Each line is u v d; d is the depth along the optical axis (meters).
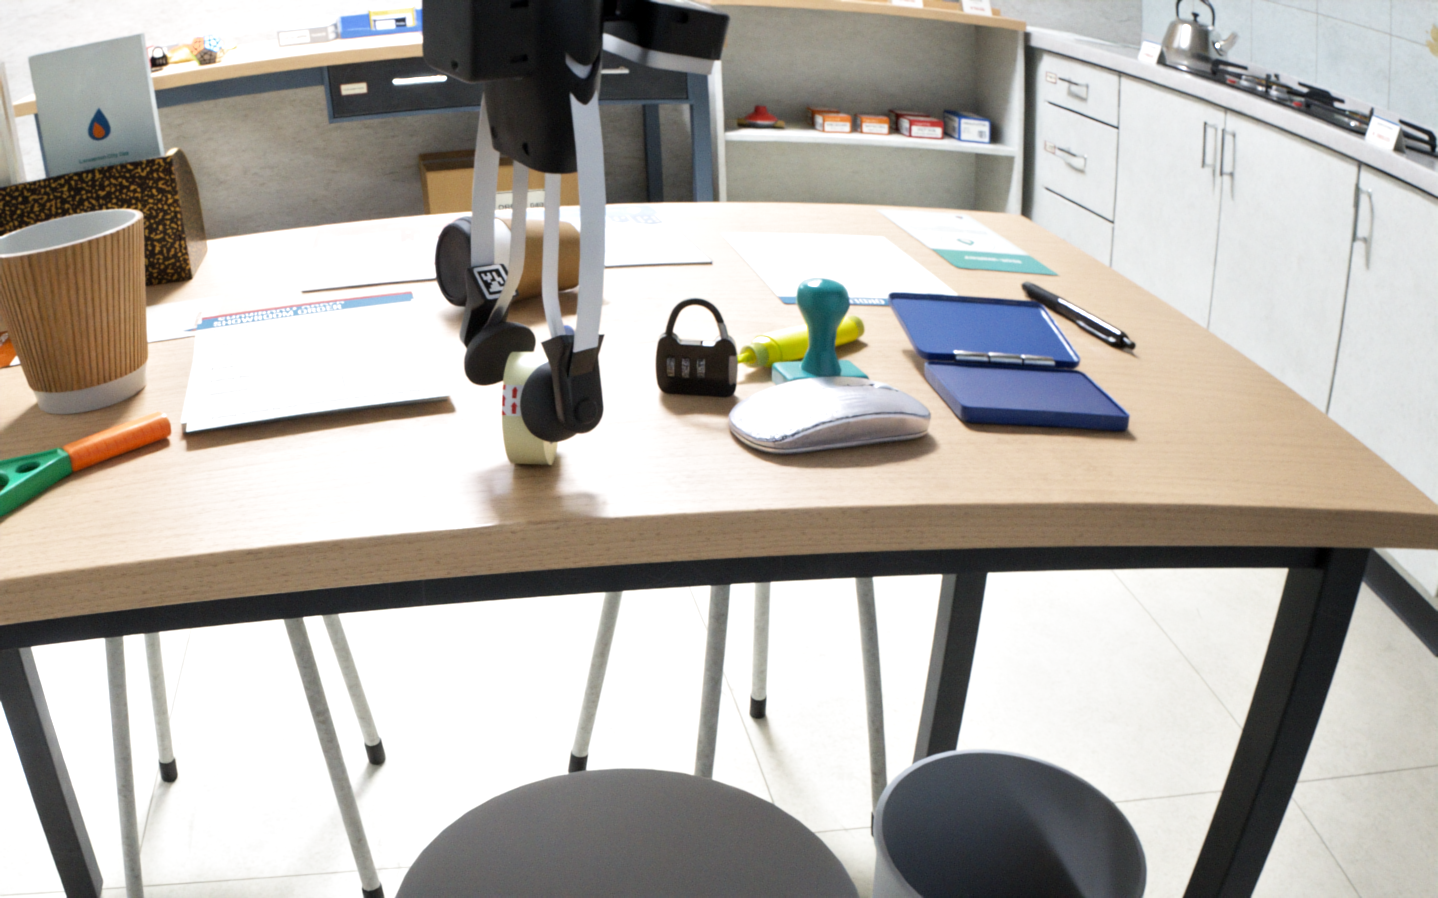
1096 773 1.473
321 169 3.156
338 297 0.862
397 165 3.146
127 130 0.931
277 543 0.555
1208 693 1.576
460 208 2.836
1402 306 1.425
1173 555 0.582
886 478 0.552
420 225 1.016
